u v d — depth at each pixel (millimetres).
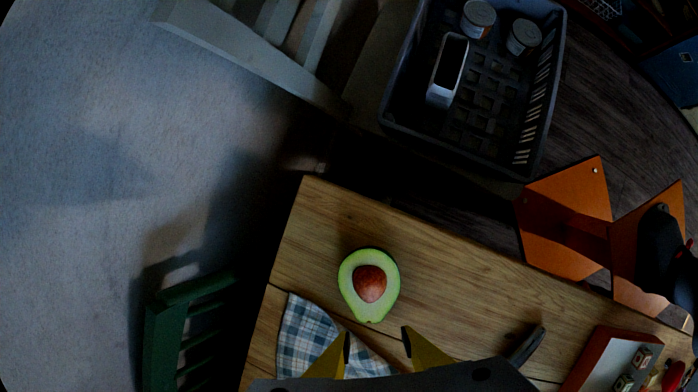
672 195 423
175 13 185
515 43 511
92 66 177
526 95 572
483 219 1060
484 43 587
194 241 480
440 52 447
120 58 207
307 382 93
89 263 250
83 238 235
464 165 625
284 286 410
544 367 354
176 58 285
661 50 545
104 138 231
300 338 413
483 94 590
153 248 373
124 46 204
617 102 891
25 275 146
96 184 239
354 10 722
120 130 250
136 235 330
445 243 367
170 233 406
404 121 627
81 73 168
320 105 512
